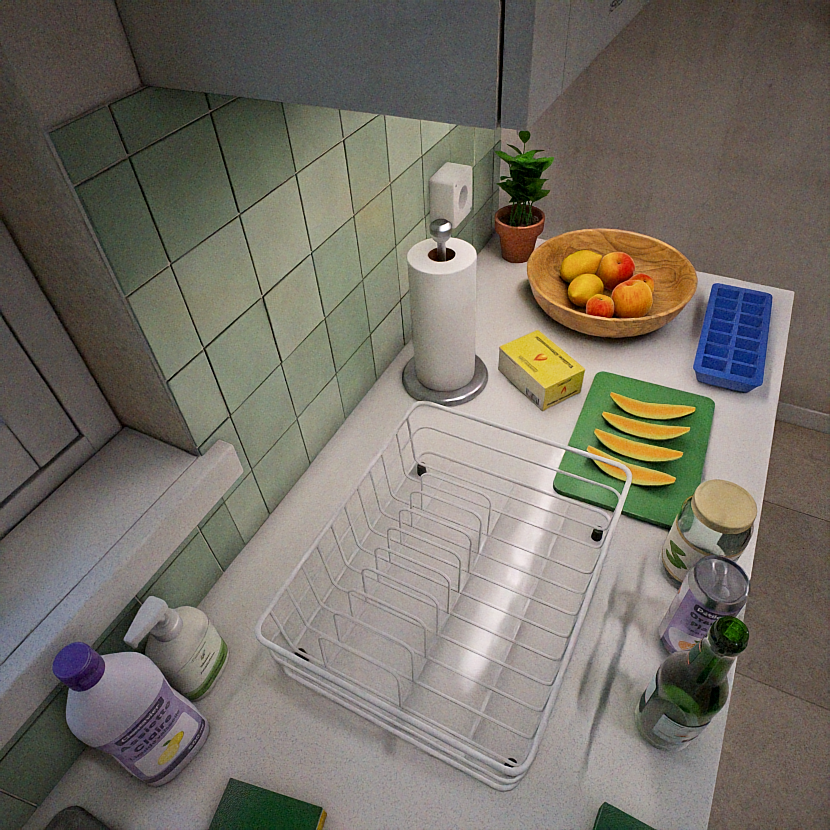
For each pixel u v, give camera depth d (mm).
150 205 523
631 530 807
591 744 631
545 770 617
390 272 963
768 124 1561
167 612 620
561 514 804
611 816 560
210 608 765
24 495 638
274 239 686
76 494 660
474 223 1224
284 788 619
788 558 1755
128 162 491
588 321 1010
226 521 768
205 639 653
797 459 2002
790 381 2018
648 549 786
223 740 655
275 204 669
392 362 1072
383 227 899
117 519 633
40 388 619
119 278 518
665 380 1001
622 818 558
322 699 679
